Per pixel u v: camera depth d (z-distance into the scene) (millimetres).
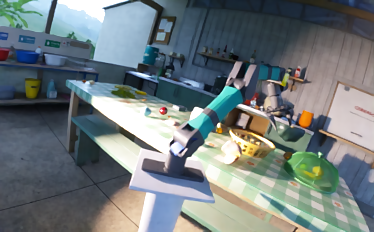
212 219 885
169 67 3622
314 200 683
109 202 1333
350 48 2140
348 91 2222
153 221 571
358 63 2094
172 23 3840
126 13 4734
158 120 1188
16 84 2229
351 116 2219
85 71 2664
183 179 563
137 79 4305
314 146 2551
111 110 1174
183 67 3780
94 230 1037
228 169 782
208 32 3420
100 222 1118
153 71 4237
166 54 4005
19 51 1811
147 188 468
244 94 601
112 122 2999
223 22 3236
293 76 2664
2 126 1670
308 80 2547
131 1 4653
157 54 4007
